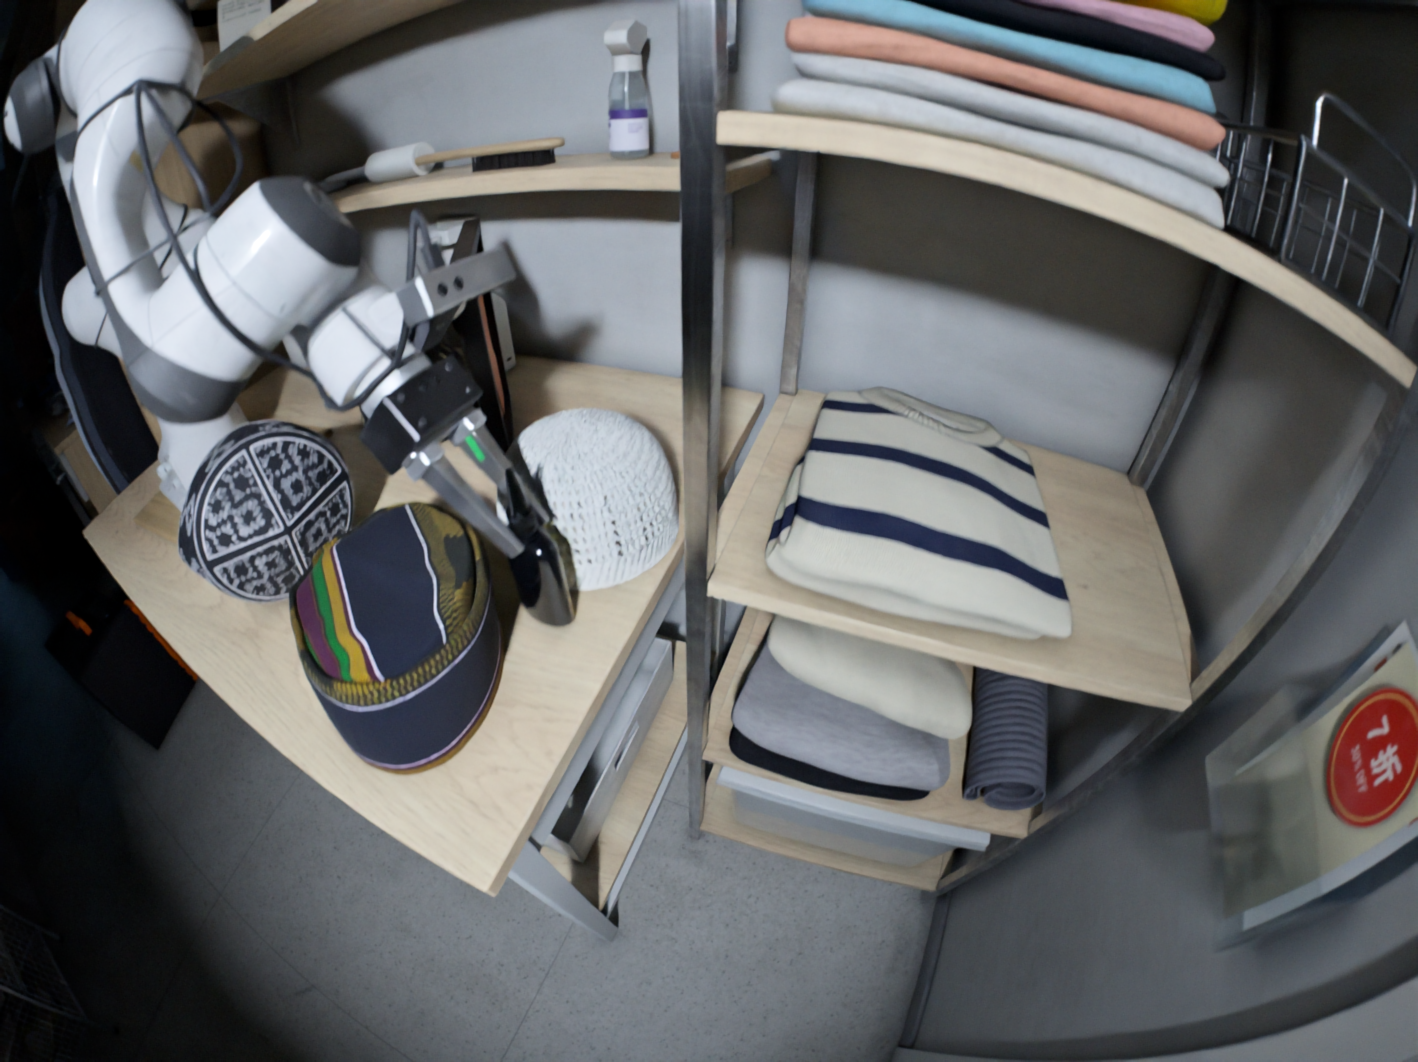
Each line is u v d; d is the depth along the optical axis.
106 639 0.915
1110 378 0.567
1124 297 0.498
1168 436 0.548
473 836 0.343
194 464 0.570
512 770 0.384
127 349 0.213
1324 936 0.110
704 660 0.587
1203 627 0.431
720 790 1.061
